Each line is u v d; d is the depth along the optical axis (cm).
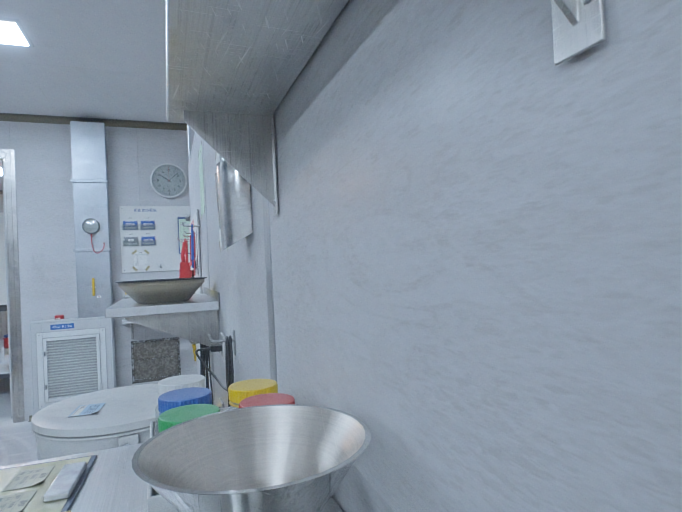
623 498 18.3
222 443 39.3
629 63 17.4
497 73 24.1
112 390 99.3
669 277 16.3
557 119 20.6
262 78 57.2
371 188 39.3
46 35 252.1
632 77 17.3
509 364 24.2
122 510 50.2
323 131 50.3
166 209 407.8
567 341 20.6
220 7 41.3
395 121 34.8
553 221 21.0
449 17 27.9
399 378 35.8
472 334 27.0
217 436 39.5
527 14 22.0
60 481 55.3
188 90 59.8
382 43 36.3
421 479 33.3
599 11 17.9
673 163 16.0
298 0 40.8
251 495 26.4
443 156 29.1
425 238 31.4
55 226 379.2
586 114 19.2
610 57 18.1
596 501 19.5
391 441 37.6
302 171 58.4
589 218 19.3
